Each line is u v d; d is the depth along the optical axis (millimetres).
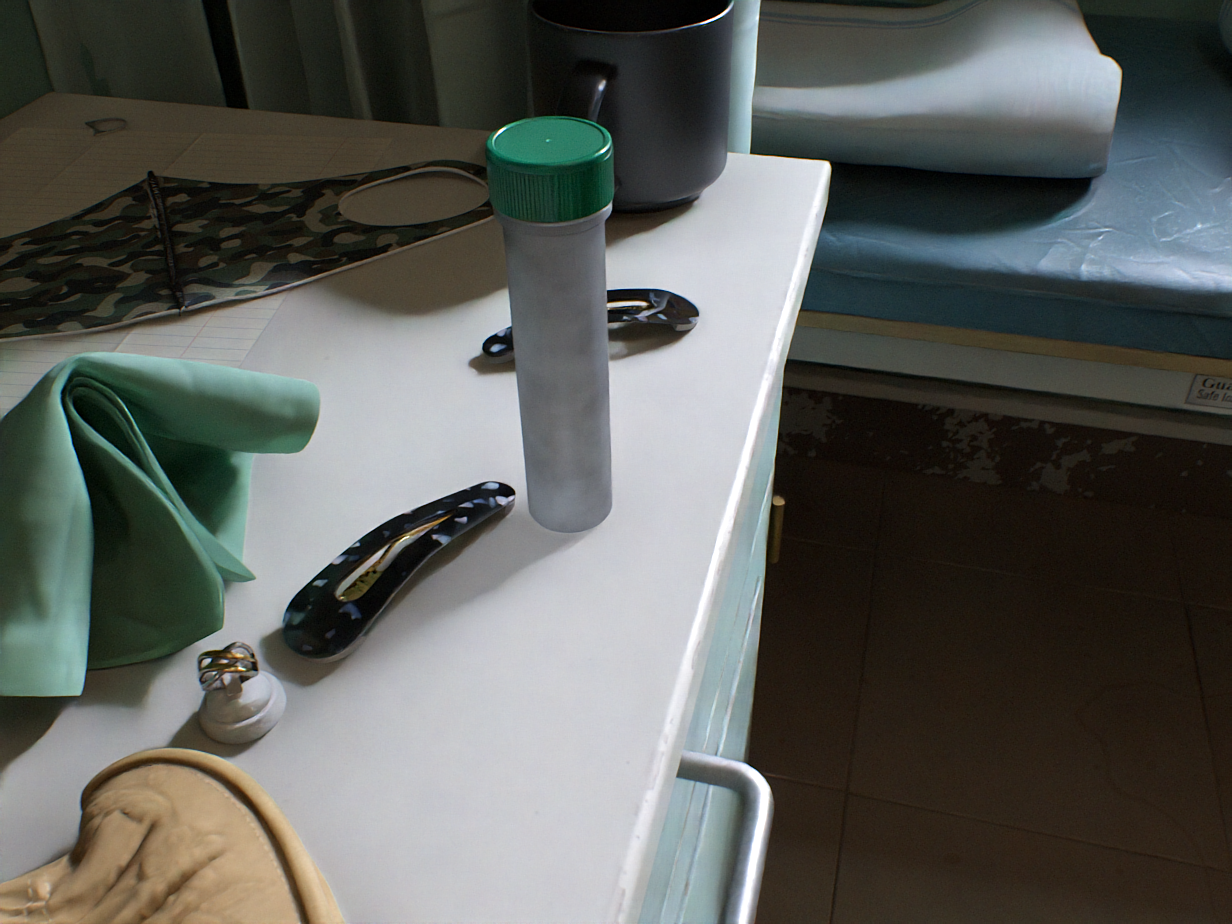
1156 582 1505
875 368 860
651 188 497
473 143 584
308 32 666
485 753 283
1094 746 1299
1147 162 912
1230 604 1471
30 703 298
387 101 697
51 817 270
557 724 289
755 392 404
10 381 417
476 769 279
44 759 284
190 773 253
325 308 455
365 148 580
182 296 448
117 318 445
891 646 1424
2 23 619
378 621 319
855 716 1342
